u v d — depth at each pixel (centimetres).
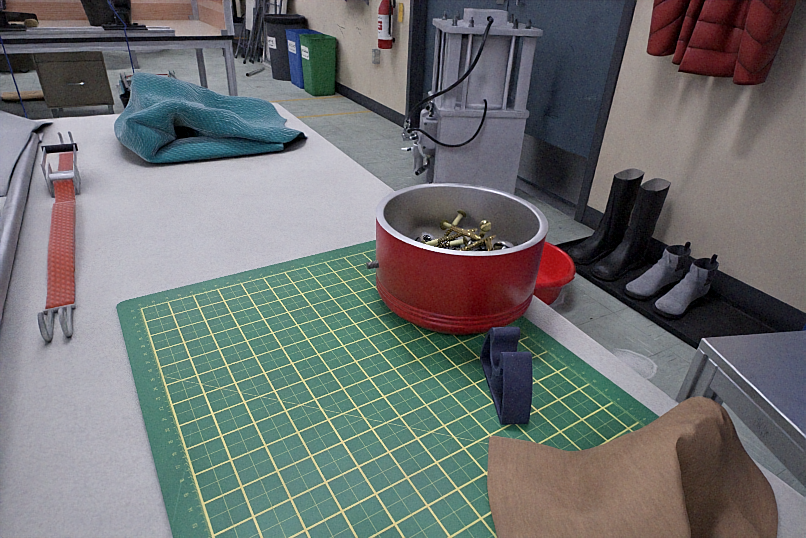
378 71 408.9
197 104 92.4
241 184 82.4
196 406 40.7
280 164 91.4
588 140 250.8
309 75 467.5
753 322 184.2
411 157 331.3
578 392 43.9
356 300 54.6
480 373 45.5
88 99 348.7
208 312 51.6
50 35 231.9
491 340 42.9
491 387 43.3
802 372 64.5
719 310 190.0
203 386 42.6
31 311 50.9
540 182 286.3
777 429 59.0
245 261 61.2
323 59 459.5
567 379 45.3
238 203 75.8
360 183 85.0
